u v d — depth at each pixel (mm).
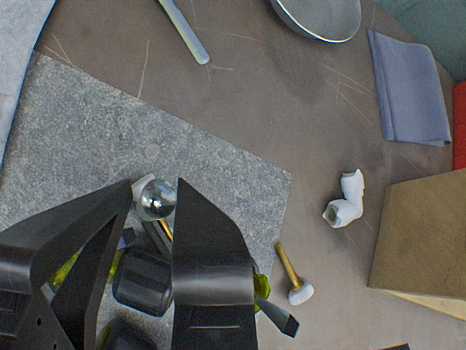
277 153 299
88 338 99
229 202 272
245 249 75
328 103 333
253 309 70
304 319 282
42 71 231
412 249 277
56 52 238
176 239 82
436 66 442
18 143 216
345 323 298
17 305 66
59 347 80
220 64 292
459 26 371
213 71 288
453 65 438
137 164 249
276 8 304
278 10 303
